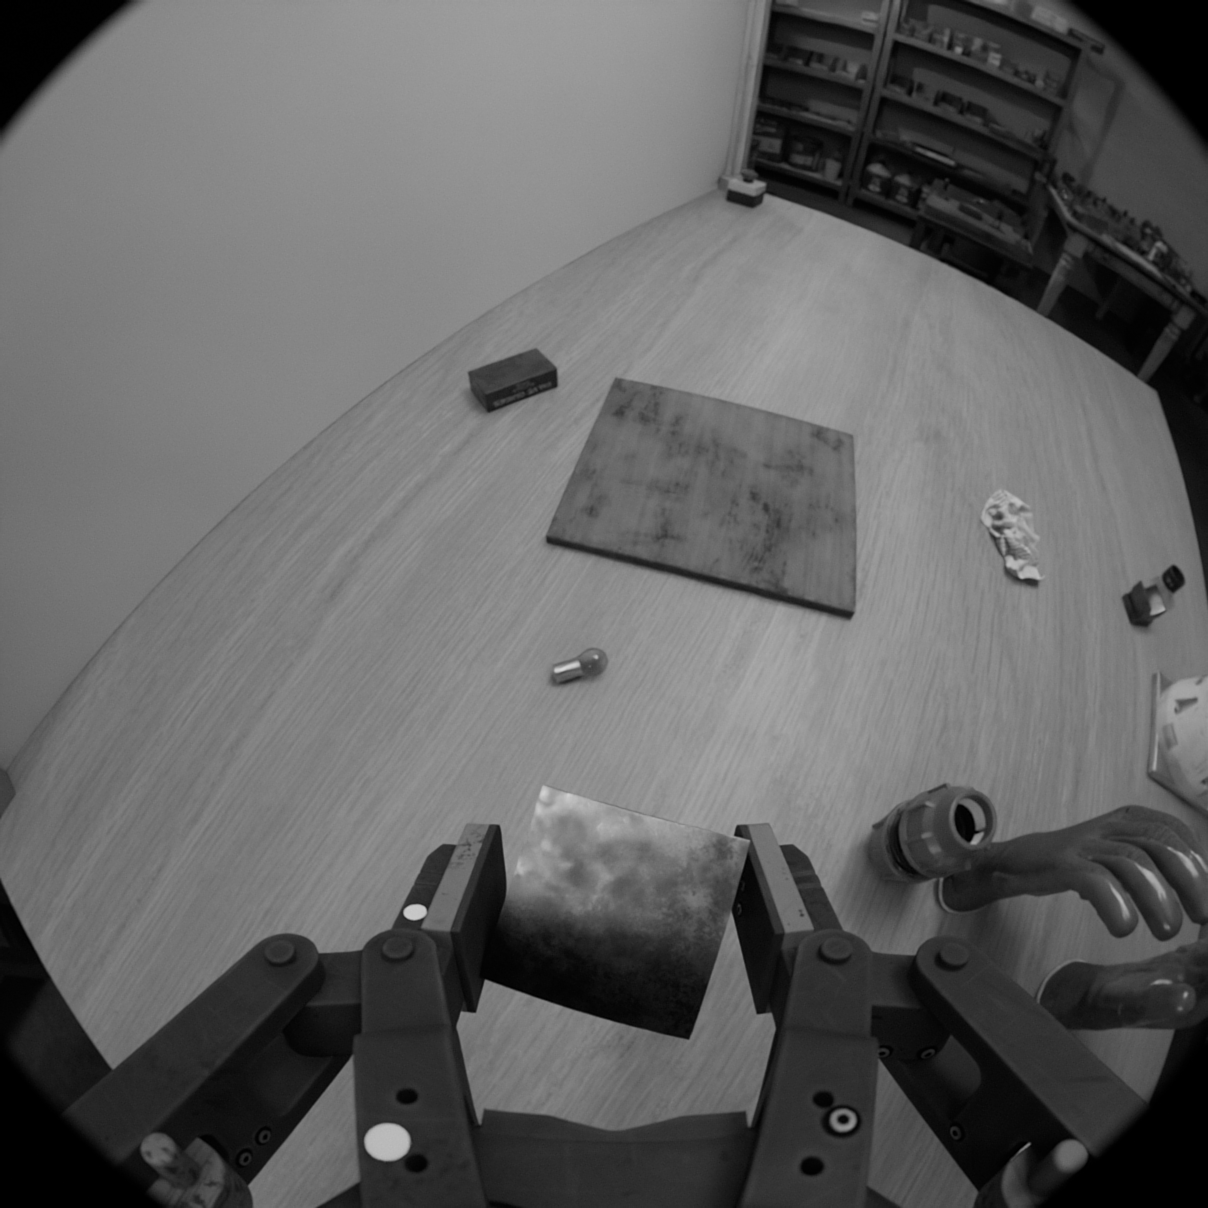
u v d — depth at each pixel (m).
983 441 0.673
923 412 0.694
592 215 0.845
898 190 2.915
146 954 0.313
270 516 0.561
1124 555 0.576
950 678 0.478
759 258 0.925
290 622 0.492
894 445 0.650
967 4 1.760
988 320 0.895
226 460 0.526
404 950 0.072
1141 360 2.519
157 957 0.314
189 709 0.438
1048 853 0.253
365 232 0.520
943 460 0.642
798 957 0.071
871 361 0.753
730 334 0.762
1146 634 0.508
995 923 0.352
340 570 0.525
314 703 0.451
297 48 0.310
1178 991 0.158
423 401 0.662
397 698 0.458
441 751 0.435
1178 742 0.389
